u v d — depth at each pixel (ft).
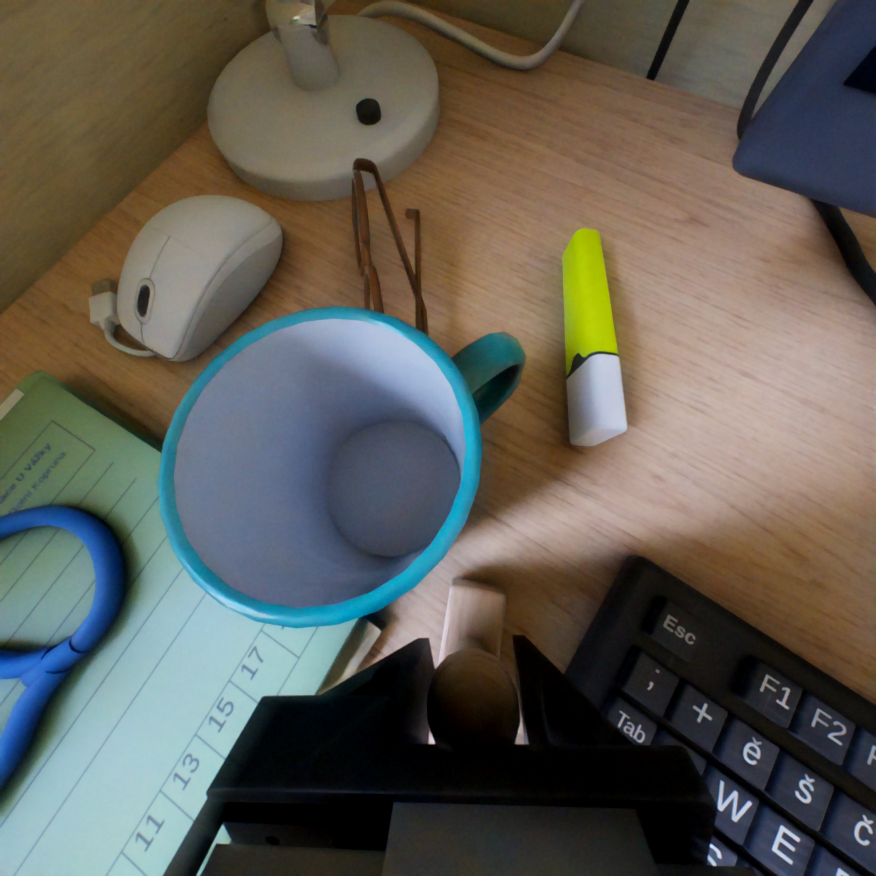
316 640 0.430
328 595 0.253
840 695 0.395
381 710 0.217
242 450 0.329
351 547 0.488
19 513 0.467
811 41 0.213
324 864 0.171
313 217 0.701
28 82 0.622
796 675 0.402
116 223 0.727
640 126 0.719
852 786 0.373
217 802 0.193
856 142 0.223
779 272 0.607
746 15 0.681
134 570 0.466
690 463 0.526
